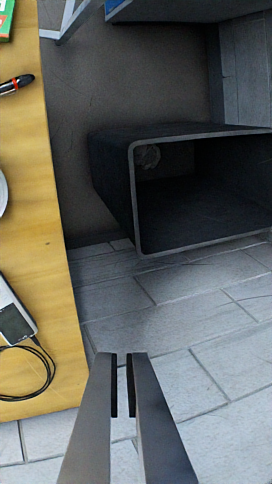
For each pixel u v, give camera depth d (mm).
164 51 1363
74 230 1501
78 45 1252
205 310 970
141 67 1359
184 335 879
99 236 1511
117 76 1342
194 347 833
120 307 1019
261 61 1122
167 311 983
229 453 547
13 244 525
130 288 1112
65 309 589
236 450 551
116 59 1317
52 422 645
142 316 971
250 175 1222
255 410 632
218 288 1075
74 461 72
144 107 1421
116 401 105
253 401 654
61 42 1157
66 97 1310
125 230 1024
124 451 575
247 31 1138
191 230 1047
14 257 532
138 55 1337
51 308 580
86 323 967
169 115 1465
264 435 571
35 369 609
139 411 96
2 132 467
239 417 622
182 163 1550
